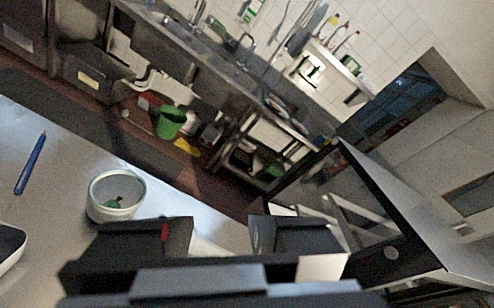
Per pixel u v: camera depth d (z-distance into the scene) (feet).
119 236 0.240
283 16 5.244
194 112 6.642
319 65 5.677
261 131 7.353
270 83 6.297
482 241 4.966
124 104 6.035
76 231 0.965
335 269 0.243
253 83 6.043
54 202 0.992
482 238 4.995
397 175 7.192
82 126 4.618
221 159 5.810
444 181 5.875
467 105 6.434
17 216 0.877
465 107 6.452
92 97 5.448
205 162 6.451
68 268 0.186
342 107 6.441
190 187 5.329
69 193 1.059
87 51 5.228
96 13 5.305
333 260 0.236
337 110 6.520
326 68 5.835
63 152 1.188
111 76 5.105
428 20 4.909
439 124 6.869
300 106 6.605
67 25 4.766
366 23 5.102
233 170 6.002
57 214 0.967
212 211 1.562
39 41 4.465
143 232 0.248
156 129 5.857
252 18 5.131
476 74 5.434
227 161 6.130
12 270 0.765
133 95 6.611
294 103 6.573
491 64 5.260
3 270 0.712
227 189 6.182
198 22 5.409
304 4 5.043
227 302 0.165
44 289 0.780
